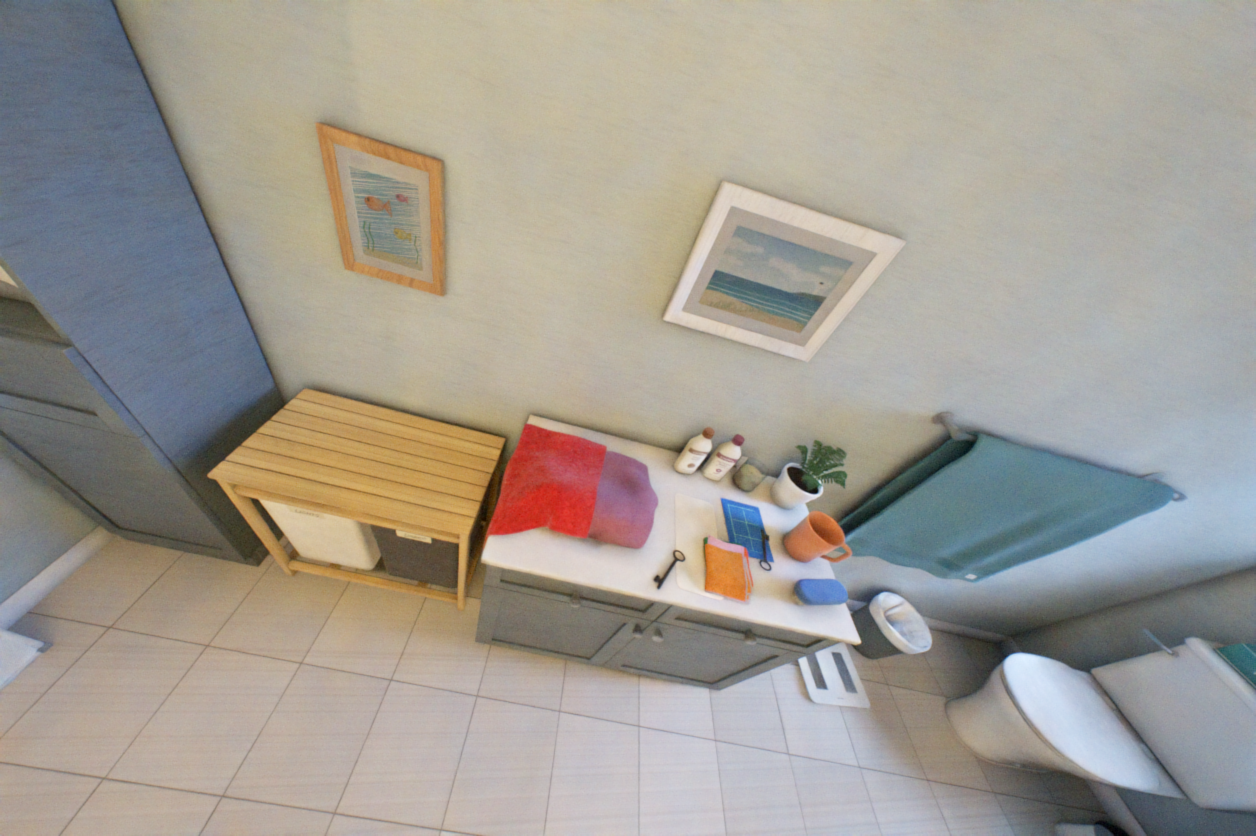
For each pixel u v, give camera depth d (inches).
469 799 43.80
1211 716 49.67
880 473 49.14
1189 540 51.38
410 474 43.44
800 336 36.79
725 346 39.01
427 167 30.19
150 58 27.97
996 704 56.26
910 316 34.80
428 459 45.54
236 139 30.99
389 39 25.81
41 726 39.89
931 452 45.74
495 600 40.62
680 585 35.93
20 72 22.70
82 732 40.28
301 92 28.37
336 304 40.72
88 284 28.36
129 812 37.41
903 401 41.20
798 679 63.09
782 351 37.80
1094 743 50.46
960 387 39.25
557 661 56.17
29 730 39.50
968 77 24.03
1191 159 25.49
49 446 38.05
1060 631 70.39
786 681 62.37
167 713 42.76
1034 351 35.76
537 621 44.61
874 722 61.16
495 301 38.40
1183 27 21.74
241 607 51.41
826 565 42.23
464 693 50.77
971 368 37.66
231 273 39.55
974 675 71.88
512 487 38.33
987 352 36.34
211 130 30.74
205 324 38.09
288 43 26.54
